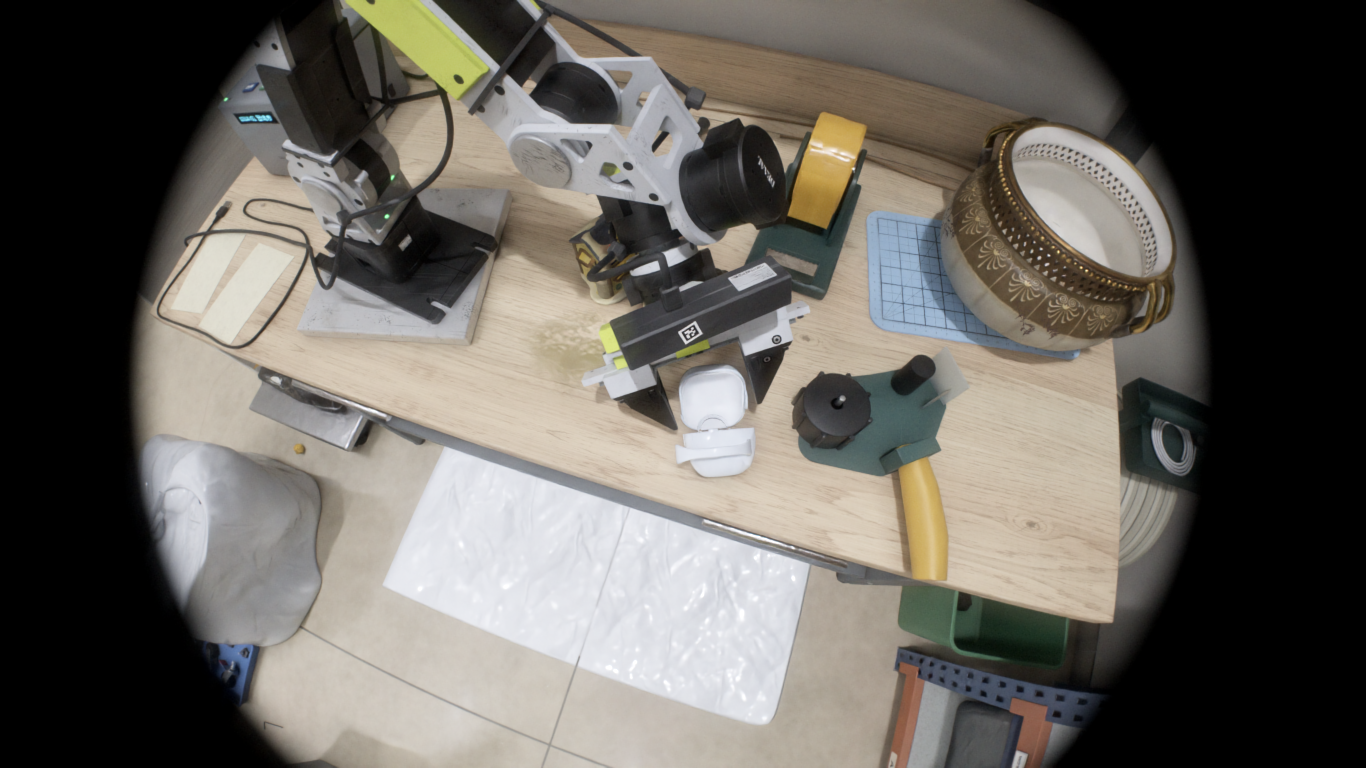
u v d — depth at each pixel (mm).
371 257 479
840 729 1027
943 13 500
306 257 576
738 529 522
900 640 1100
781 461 471
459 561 1183
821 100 630
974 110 565
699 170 295
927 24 519
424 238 522
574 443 480
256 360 523
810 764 998
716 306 305
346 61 319
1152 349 855
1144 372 926
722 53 611
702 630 1120
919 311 534
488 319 538
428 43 230
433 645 1104
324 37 287
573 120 272
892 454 439
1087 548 430
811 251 546
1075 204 504
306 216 608
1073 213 511
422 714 1040
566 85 279
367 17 220
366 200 413
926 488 416
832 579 1161
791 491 460
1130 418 695
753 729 1032
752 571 1171
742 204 287
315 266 528
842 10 541
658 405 419
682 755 1012
